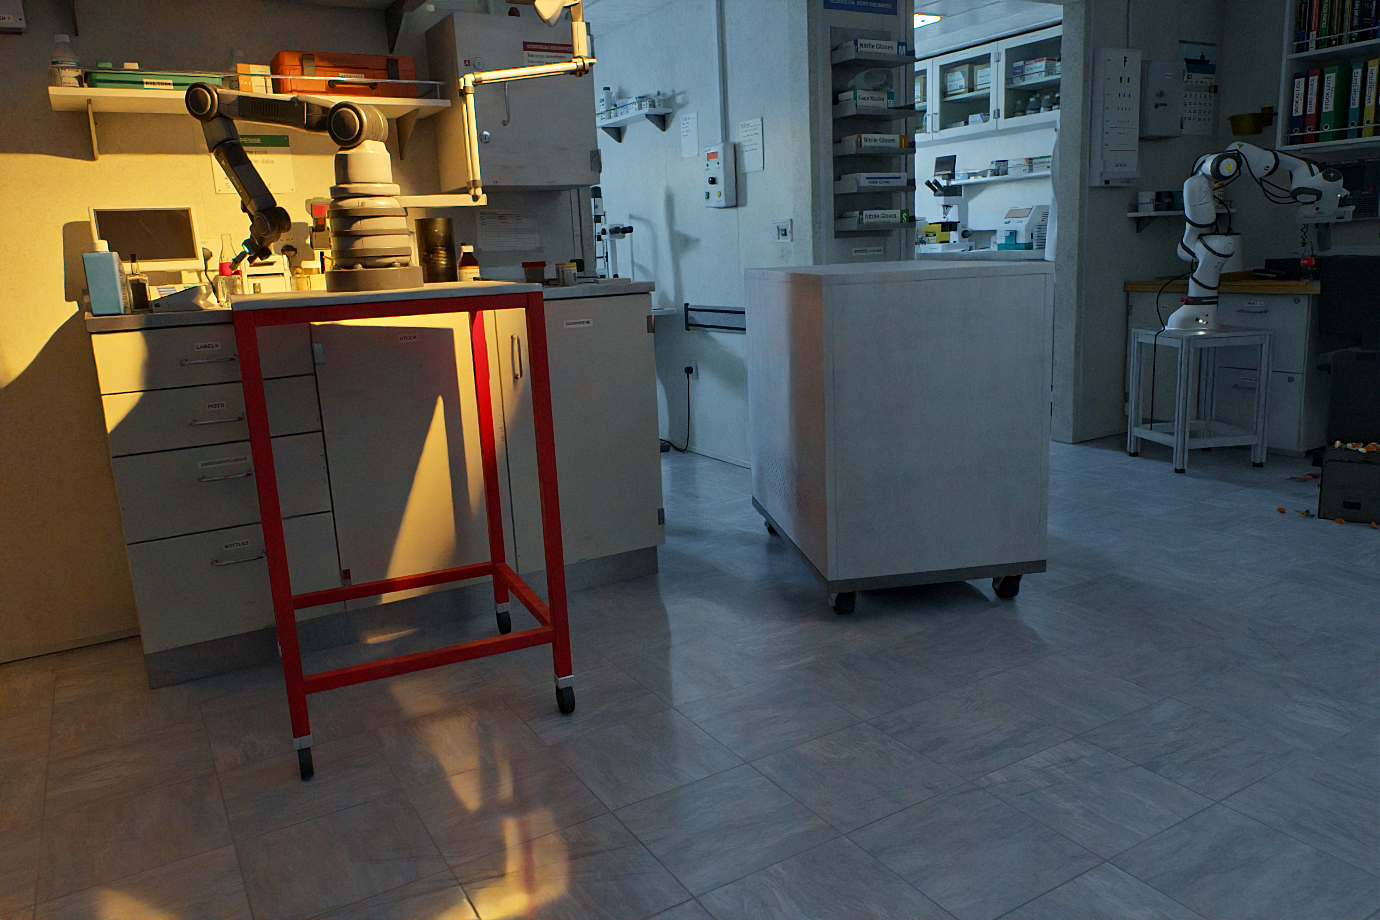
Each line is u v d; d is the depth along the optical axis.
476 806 1.885
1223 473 4.114
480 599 2.895
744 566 3.216
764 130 4.140
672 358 5.093
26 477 2.664
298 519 2.539
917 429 2.594
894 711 2.184
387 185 2.108
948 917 1.517
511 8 2.926
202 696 2.429
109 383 2.281
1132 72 4.550
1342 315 3.906
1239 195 4.996
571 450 2.901
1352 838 1.663
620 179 5.297
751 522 3.720
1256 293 4.331
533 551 2.888
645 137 5.003
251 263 2.377
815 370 2.598
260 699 2.397
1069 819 1.754
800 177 3.851
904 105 3.891
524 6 3.152
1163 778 1.870
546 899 1.604
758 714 2.200
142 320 2.286
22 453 2.651
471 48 2.819
